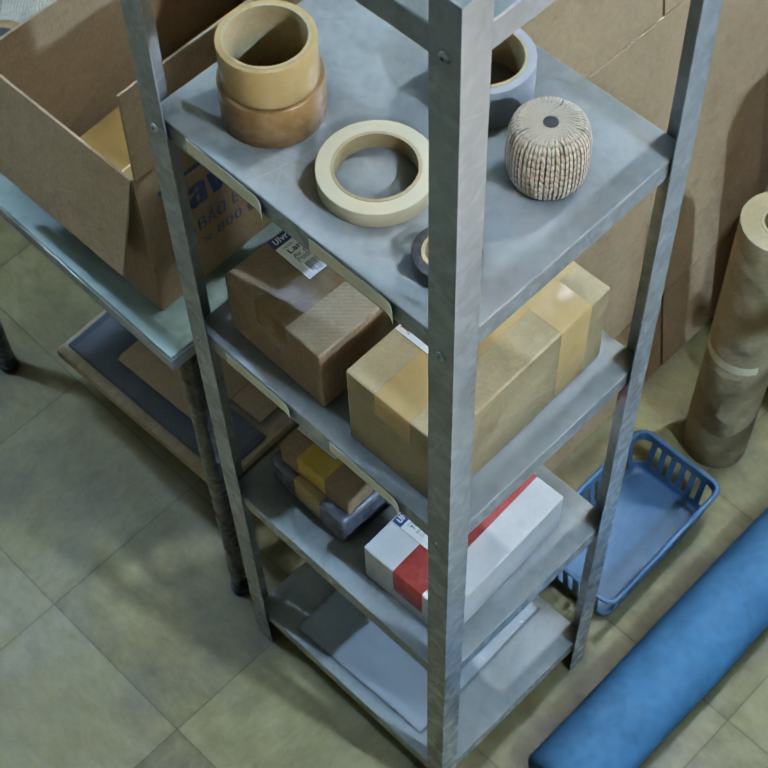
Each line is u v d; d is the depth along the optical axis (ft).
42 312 9.342
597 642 8.176
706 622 7.828
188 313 5.789
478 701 7.676
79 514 8.627
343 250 4.553
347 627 7.896
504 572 6.543
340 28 5.020
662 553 8.083
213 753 7.897
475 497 5.457
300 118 4.685
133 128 5.313
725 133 8.110
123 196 5.624
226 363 8.729
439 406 4.644
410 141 4.683
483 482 5.487
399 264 4.523
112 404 8.995
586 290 5.385
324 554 6.732
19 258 9.557
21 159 5.997
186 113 4.842
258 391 8.629
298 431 6.654
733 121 8.106
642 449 8.776
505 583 6.645
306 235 4.603
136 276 6.173
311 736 7.938
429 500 5.197
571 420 5.611
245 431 8.517
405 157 4.731
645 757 7.639
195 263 5.619
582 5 6.537
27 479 8.748
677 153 4.675
